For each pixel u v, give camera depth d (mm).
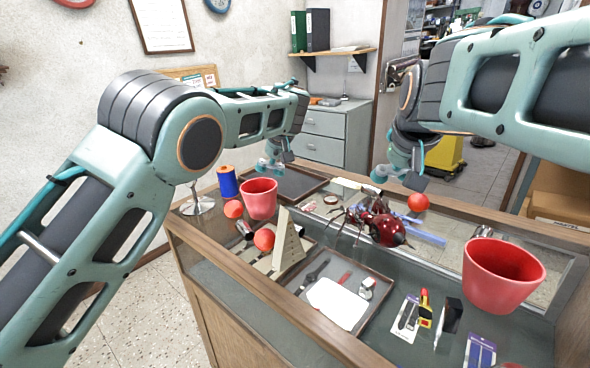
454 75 217
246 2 2070
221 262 645
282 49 2456
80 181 1583
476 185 2690
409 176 349
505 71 175
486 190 2598
